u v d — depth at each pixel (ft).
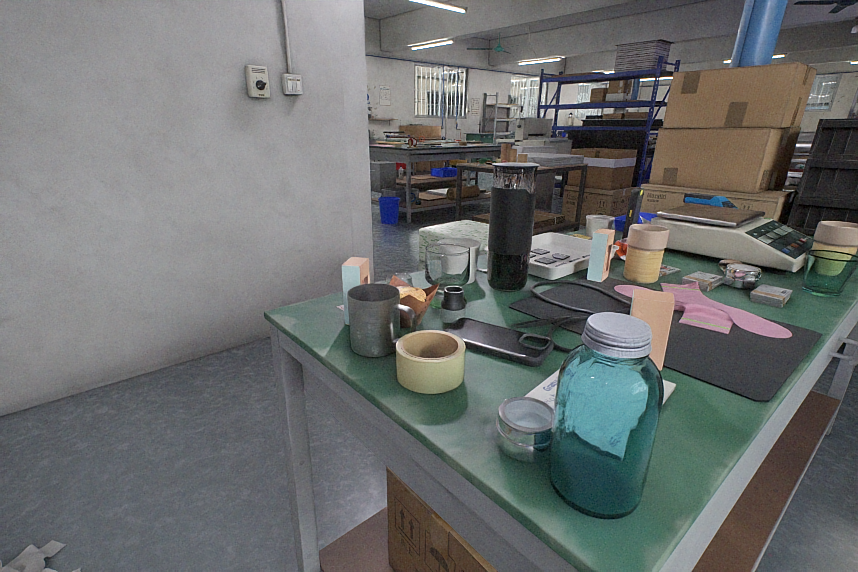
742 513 3.957
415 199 19.331
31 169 5.552
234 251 7.374
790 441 4.862
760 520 3.895
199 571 3.955
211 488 4.822
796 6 23.591
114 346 6.619
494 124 39.063
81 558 4.087
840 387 5.582
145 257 6.569
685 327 2.545
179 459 5.230
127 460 5.220
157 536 4.283
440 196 20.143
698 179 5.174
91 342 6.422
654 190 5.446
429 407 1.816
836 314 2.773
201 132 6.615
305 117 7.563
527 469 1.499
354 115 8.145
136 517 4.485
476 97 38.712
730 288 3.189
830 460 5.366
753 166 4.758
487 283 3.238
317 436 5.607
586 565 1.189
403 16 29.172
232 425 5.804
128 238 6.372
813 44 31.816
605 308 2.794
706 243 3.771
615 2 19.342
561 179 25.781
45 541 4.253
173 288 6.923
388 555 3.416
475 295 3.008
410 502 2.952
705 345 2.341
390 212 17.266
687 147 5.193
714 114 4.928
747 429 1.719
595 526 1.294
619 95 22.425
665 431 1.697
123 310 6.569
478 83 38.439
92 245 6.130
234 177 7.073
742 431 1.707
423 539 2.917
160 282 6.784
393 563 3.366
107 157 5.986
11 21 5.148
